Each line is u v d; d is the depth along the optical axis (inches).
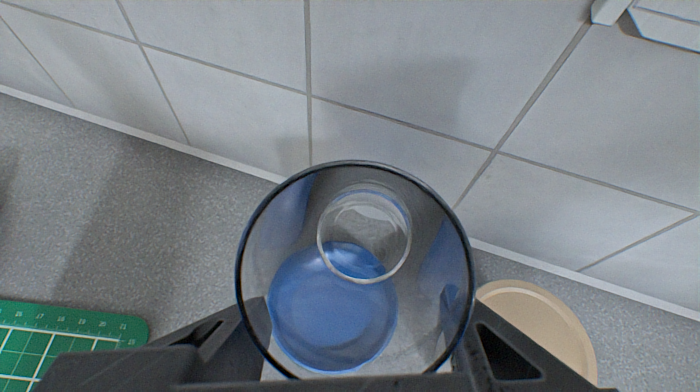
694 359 9.56
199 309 9.25
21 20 8.63
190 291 9.44
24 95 11.82
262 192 10.94
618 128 5.96
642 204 7.23
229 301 9.40
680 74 4.96
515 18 5.03
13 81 11.39
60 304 9.07
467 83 6.16
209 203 10.65
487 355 4.32
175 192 10.74
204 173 11.11
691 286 9.04
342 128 8.21
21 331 8.64
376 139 8.15
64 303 9.09
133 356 3.06
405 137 7.79
